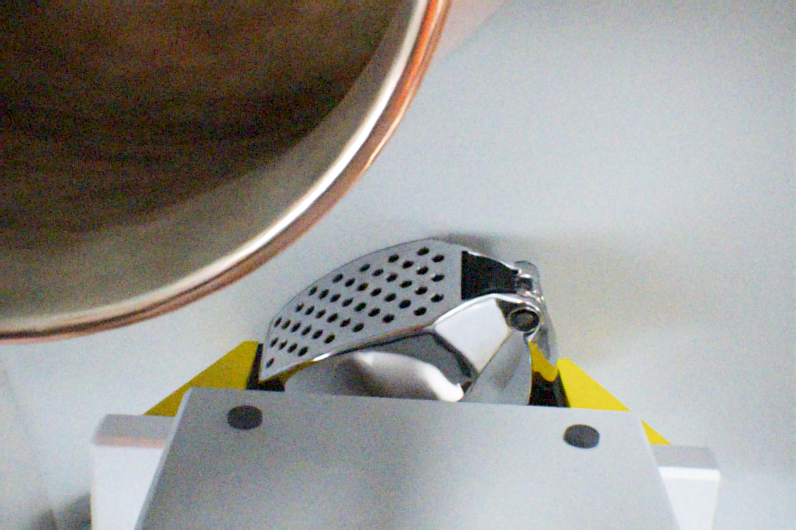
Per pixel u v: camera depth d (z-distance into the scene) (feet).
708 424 1.043
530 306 0.869
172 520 0.611
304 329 0.914
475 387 1.026
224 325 0.996
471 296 0.867
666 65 0.853
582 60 0.852
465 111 0.877
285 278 0.967
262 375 0.911
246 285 0.972
